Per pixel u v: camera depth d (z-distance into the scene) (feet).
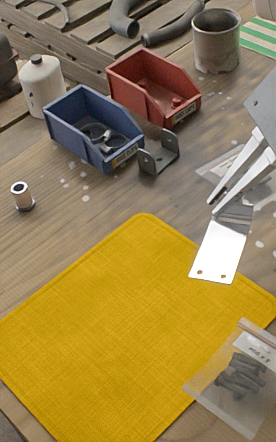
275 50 4.246
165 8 8.468
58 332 2.865
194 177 3.483
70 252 3.209
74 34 8.280
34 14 8.791
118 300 2.950
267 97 2.284
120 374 2.679
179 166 3.561
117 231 3.257
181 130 3.782
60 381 2.690
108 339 2.807
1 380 2.740
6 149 6.763
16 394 2.671
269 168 2.281
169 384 2.619
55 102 3.725
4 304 3.027
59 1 8.971
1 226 3.399
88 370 2.710
